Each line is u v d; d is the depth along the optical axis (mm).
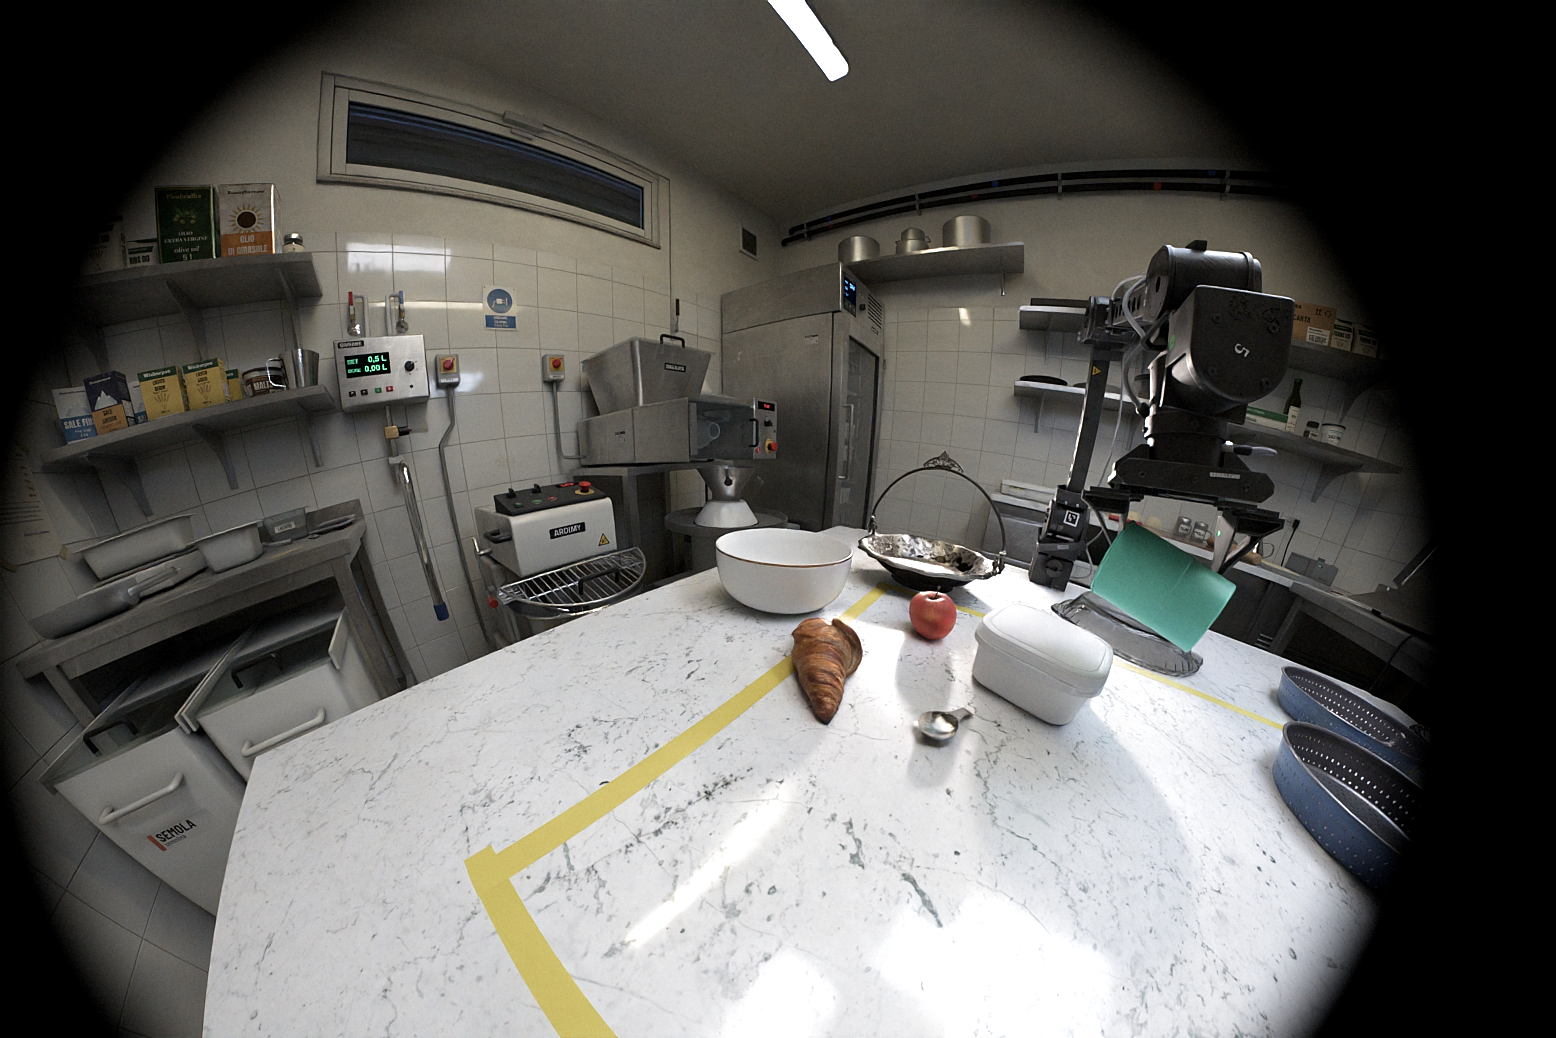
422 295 851
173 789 258
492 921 146
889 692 333
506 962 128
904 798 224
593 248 1209
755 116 895
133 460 346
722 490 1299
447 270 866
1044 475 1530
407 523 1153
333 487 896
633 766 260
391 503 1081
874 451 2123
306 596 918
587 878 179
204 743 333
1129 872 131
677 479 2128
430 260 805
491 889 163
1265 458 631
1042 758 234
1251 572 575
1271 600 536
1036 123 549
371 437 941
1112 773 202
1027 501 1173
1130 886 123
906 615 487
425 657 1359
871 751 267
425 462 1128
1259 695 228
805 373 1685
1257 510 101
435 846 181
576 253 1172
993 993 103
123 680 331
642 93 745
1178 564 152
